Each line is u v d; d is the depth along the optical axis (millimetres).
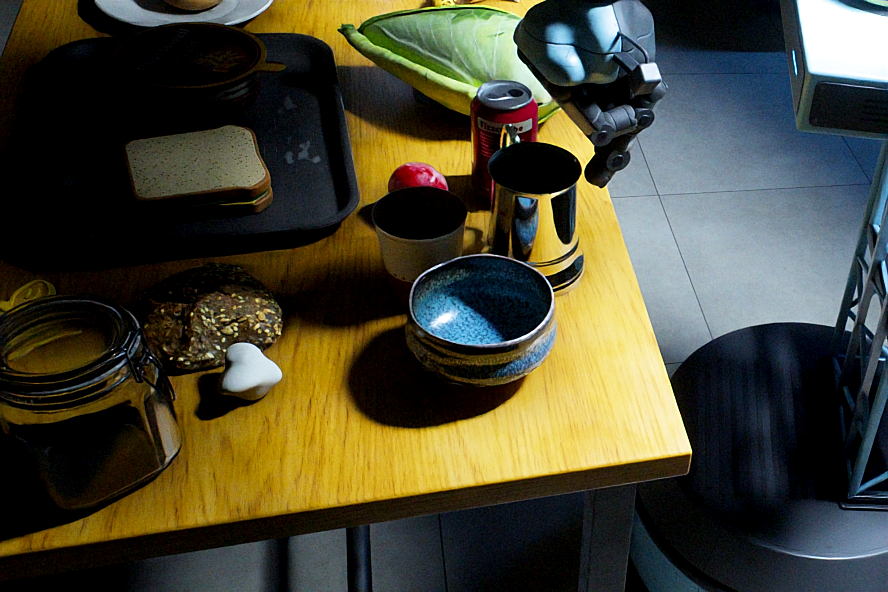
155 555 798
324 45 1279
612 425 943
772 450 1808
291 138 1161
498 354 893
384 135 1202
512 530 1943
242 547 1817
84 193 1035
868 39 1247
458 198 999
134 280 966
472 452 892
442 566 1861
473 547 1901
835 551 1676
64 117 1114
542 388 961
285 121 1182
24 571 765
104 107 1140
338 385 919
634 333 1037
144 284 965
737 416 1854
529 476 886
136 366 761
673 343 2392
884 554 1694
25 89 1144
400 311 1000
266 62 1169
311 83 1246
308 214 1073
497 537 1926
